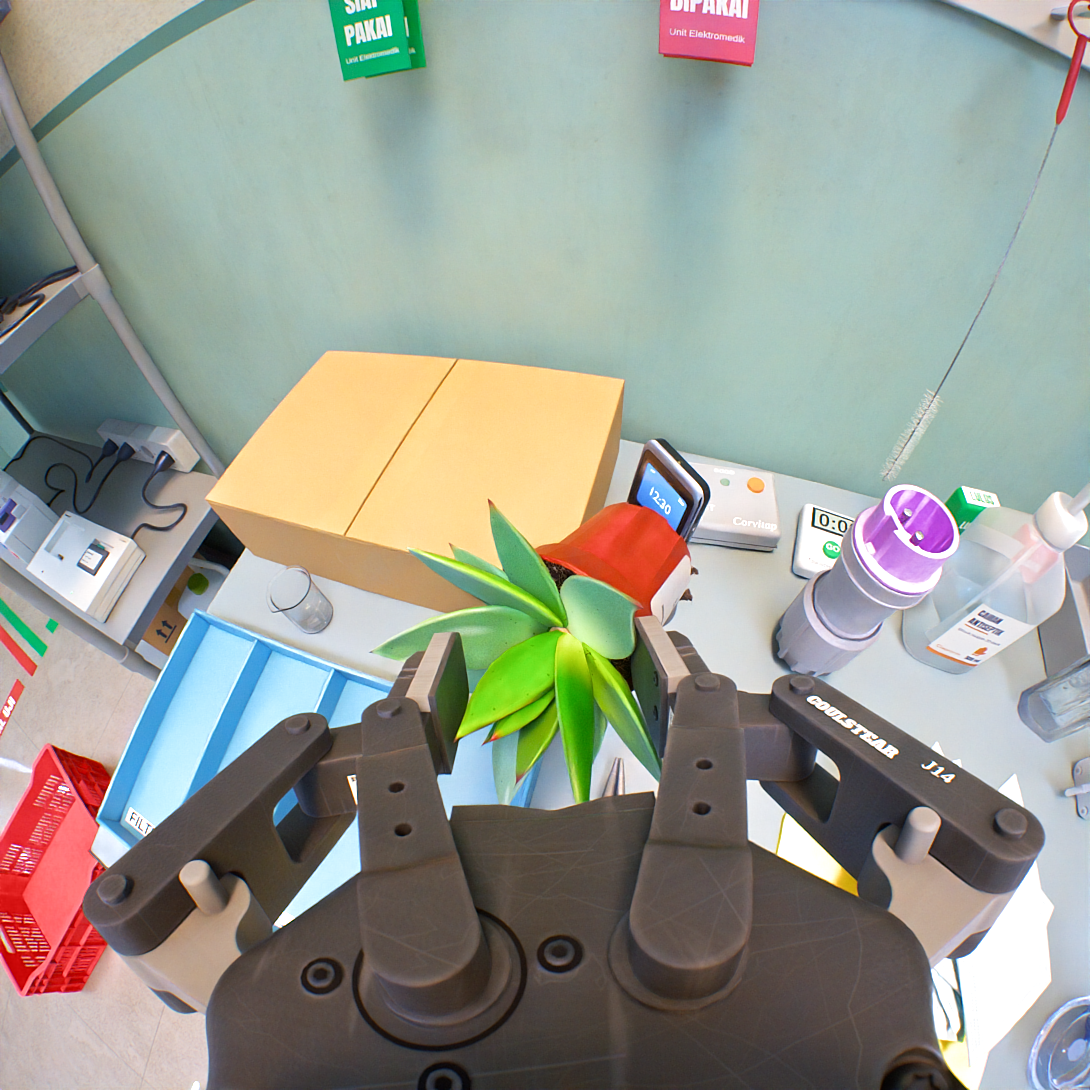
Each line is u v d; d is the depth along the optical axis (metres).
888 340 0.304
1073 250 0.179
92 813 0.760
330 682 0.313
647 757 0.124
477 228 0.341
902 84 0.163
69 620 0.489
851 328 0.310
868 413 0.362
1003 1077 0.119
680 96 0.222
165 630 0.968
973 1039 0.129
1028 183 0.167
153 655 1.075
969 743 0.275
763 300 0.321
